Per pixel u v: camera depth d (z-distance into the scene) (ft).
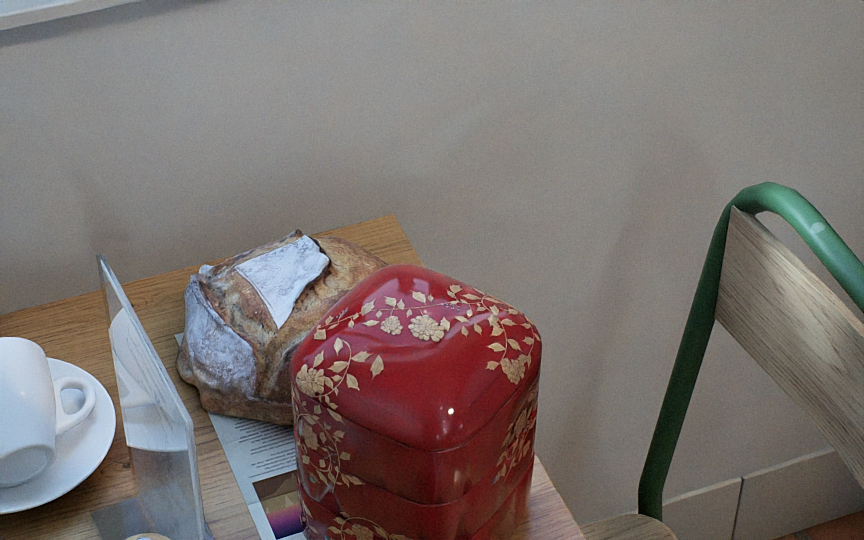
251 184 4.863
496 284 5.508
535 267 5.527
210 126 4.681
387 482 3.592
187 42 4.484
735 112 5.426
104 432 4.102
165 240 4.874
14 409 3.925
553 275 5.584
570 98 5.120
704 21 5.130
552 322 5.729
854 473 4.406
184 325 4.444
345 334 3.578
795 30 5.299
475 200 5.236
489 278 5.478
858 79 5.545
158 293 4.527
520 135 5.137
